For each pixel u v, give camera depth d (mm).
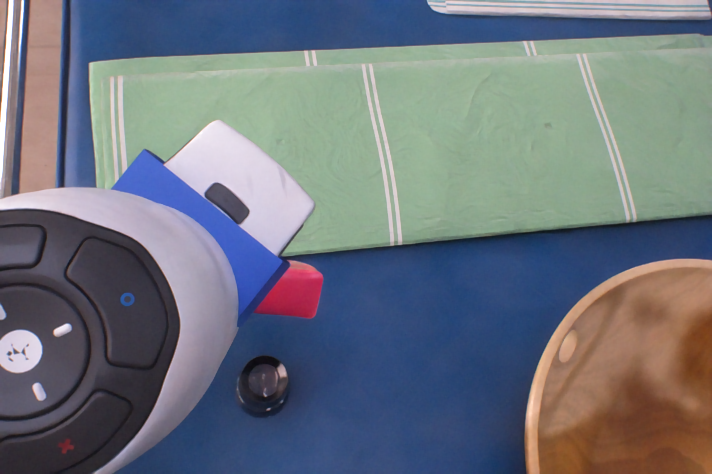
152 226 198
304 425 626
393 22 821
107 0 780
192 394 200
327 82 760
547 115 785
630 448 642
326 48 793
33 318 169
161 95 723
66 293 171
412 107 763
